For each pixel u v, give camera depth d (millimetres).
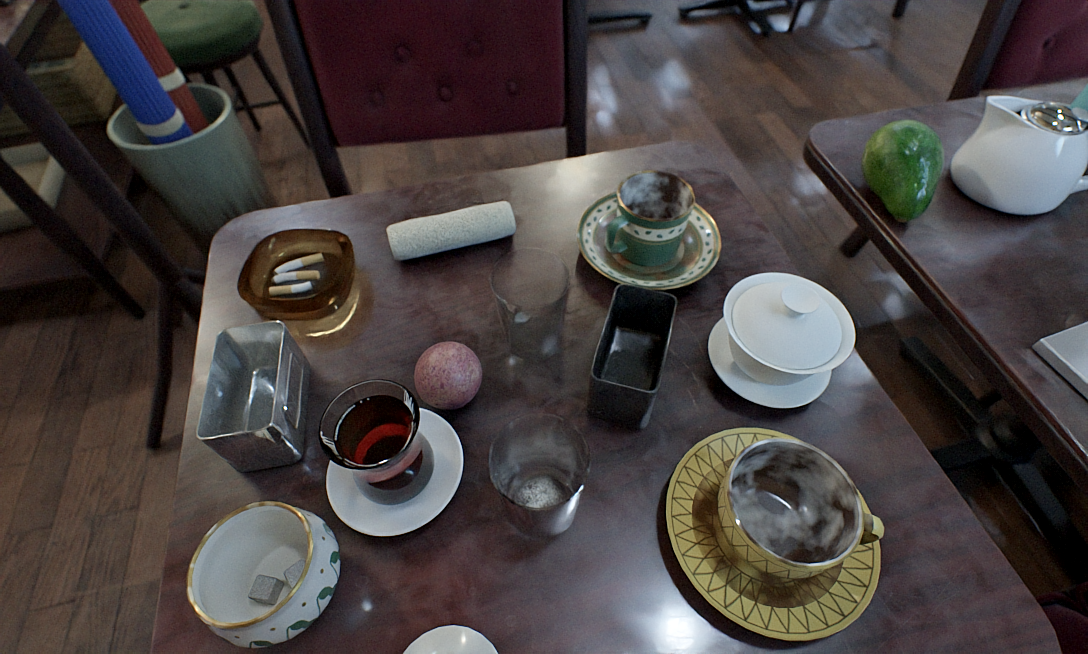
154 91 993
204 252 1309
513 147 1734
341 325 516
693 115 1837
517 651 357
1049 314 522
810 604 362
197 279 1036
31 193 1037
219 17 1316
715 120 1819
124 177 1383
